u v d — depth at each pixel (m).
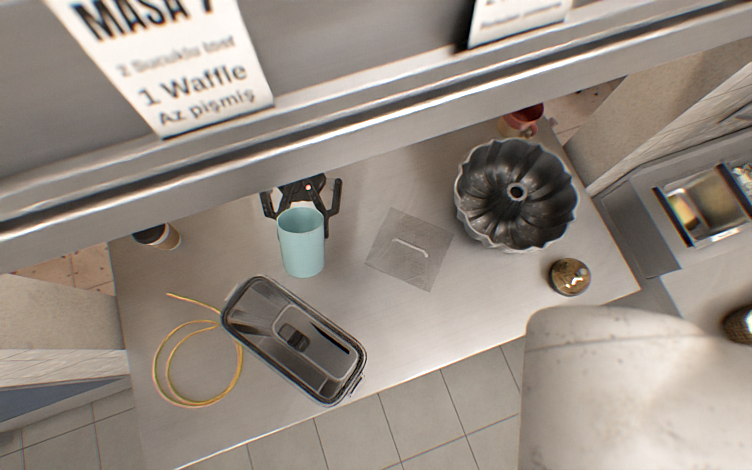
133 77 0.188
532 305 0.824
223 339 0.799
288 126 0.238
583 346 0.210
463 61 0.239
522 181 0.896
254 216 0.875
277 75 0.231
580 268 0.795
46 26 0.161
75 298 0.707
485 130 0.944
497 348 1.744
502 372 1.715
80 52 0.176
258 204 0.884
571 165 0.920
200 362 0.785
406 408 1.670
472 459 1.616
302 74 0.237
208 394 0.768
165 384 0.773
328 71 0.242
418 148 0.928
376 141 0.341
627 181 0.923
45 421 1.642
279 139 0.307
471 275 0.842
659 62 0.393
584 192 0.900
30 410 1.330
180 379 0.776
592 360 0.205
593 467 0.190
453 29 0.247
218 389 0.771
